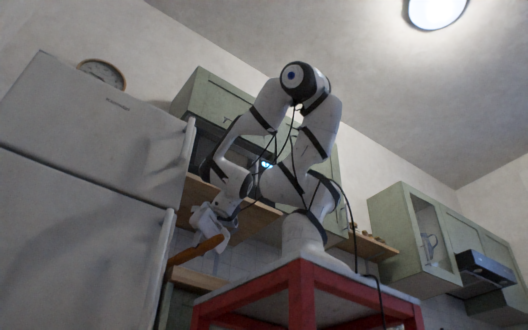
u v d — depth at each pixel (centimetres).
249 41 278.1
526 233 332.1
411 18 257.0
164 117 127.9
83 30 209.2
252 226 175.8
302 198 100.1
